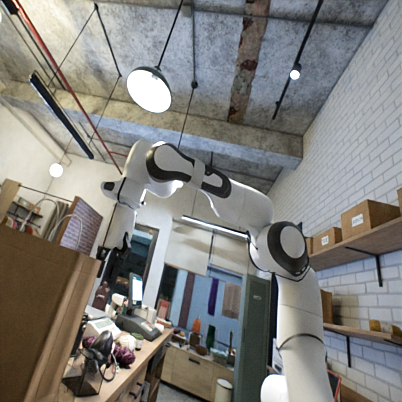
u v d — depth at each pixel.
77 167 6.209
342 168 2.031
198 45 2.542
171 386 3.632
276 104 2.869
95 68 3.333
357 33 1.995
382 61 1.709
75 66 3.426
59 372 0.457
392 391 1.192
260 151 3.192
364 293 1.513
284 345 0.528
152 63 2.943
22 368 0.385
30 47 3.382
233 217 0.629
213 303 4.300
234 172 4.523
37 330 0.407
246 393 3.085
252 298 3.554
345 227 1.489
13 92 4.095
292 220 3.092
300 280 0.548
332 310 1.712
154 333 1.555
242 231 5.106
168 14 2.358
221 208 0.619
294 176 3.294
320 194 2.376
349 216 1.466
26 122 4.719
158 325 1.817
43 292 0.434
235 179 4.798
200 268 4.823
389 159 1.477
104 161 6.161
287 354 0.513
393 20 1.657
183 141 3.569
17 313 0.424
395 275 1.289
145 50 2.810
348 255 1.594
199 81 2.953
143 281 4.845
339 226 1.930
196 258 4.916
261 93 2.816
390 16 1.697
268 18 2.080
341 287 1.768
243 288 3.806
